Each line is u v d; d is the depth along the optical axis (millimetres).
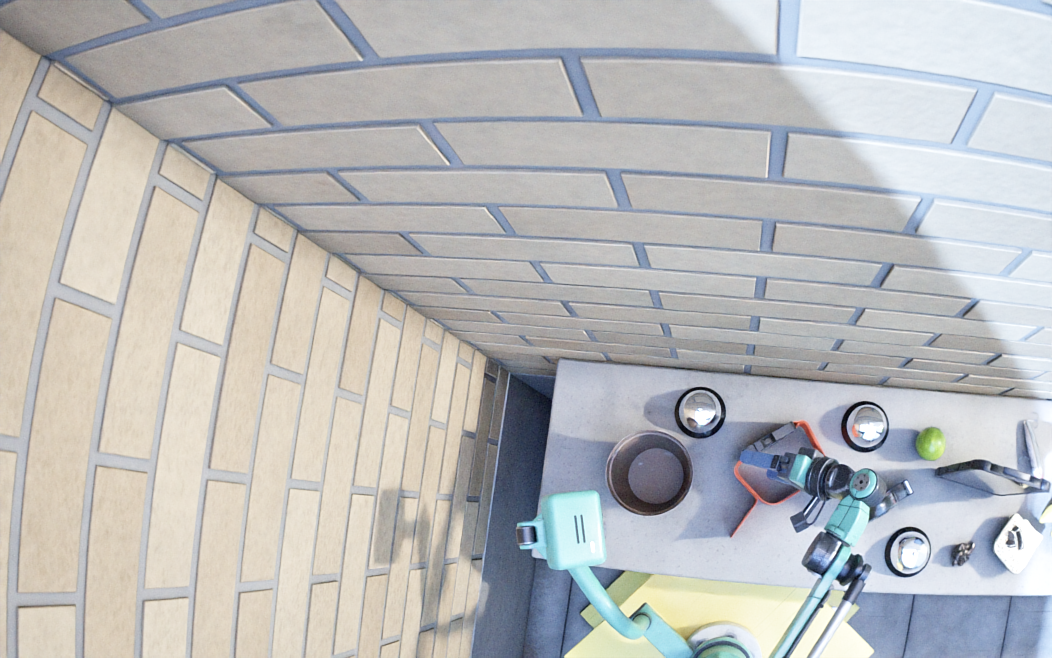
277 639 756
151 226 539
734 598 1207
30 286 420
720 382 1199
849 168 444
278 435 753
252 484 710
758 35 327
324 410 844
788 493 1133
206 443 638
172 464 588
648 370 1233
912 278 618
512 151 507
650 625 1117
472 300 955
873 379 1095
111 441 512
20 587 409
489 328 1121
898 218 500
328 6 351
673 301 826
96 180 471
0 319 395
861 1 281
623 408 1230
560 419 1252
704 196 533
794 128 414
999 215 450
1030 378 931
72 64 406
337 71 418
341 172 580
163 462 576
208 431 641
